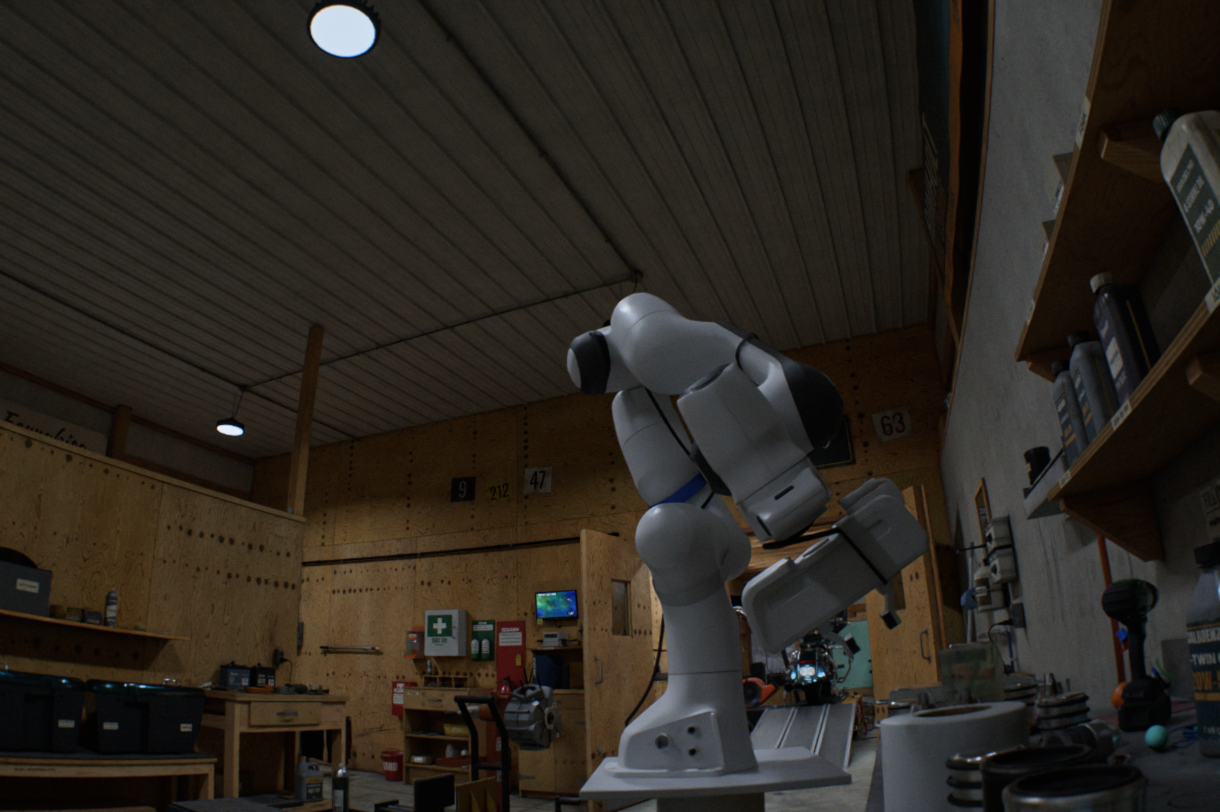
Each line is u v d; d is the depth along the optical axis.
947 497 4.845
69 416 6.190
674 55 2.987
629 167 3.740
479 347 5.787
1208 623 0.542
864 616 10.833
